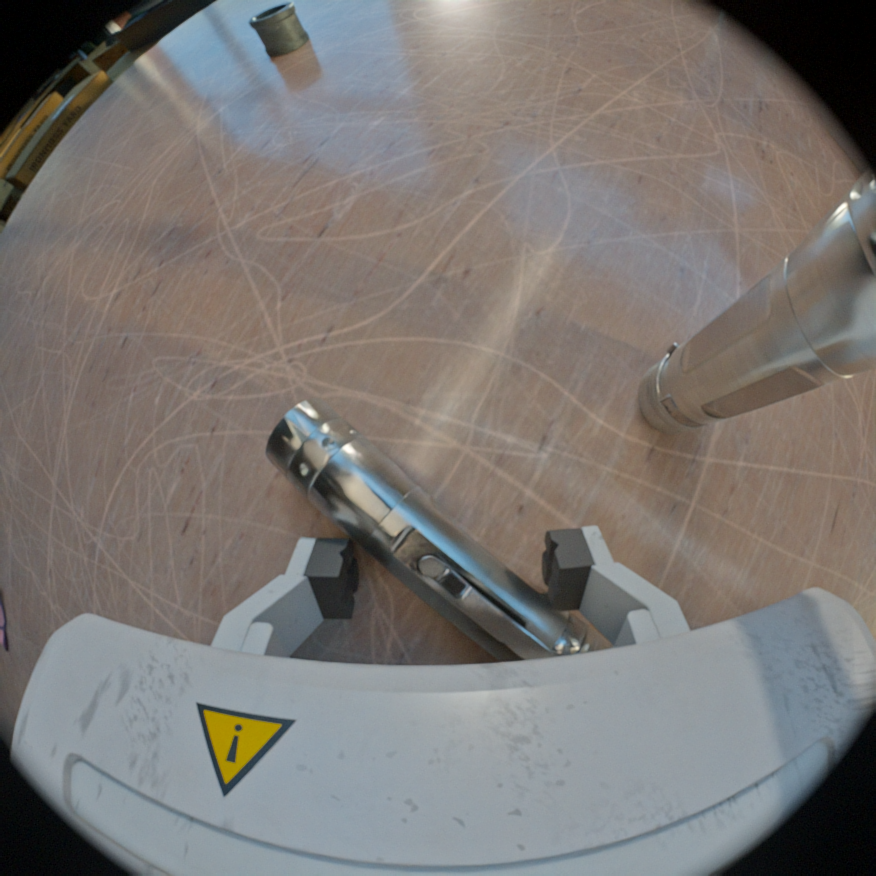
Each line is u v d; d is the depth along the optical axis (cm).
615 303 12.6
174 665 6.1
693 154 12.6
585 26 14.5
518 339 12.9
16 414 17.4
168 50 22.7
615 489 12.0
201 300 15.1
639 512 11.8
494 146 13.9
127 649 6.2
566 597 9.9
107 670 5.6
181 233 15.9
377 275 13.9
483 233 13.5
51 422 16.3
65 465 15.7
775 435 11.2
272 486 13.6
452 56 15.1
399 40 15.9
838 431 10.5
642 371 12.2
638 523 11.8
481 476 12.7
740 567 10.9
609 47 14.0
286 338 14.2
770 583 10.6
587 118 13.5
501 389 12.9
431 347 13.3
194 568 13.8
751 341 5.6
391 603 12.6
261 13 13.8
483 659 12.0
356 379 13.6
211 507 13.9
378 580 12.8
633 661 5.9
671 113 13.0
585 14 14.7
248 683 6.0
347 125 15.2
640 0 14.5
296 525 13.4
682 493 11.6
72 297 17.2
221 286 15.0
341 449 11.0
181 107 18.3
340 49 16.5
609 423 12.2
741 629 5.7
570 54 14.2
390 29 16.3
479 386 13.0
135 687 5.4
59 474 15.8
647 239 12.6
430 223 13.9
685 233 12.4
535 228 13.3
